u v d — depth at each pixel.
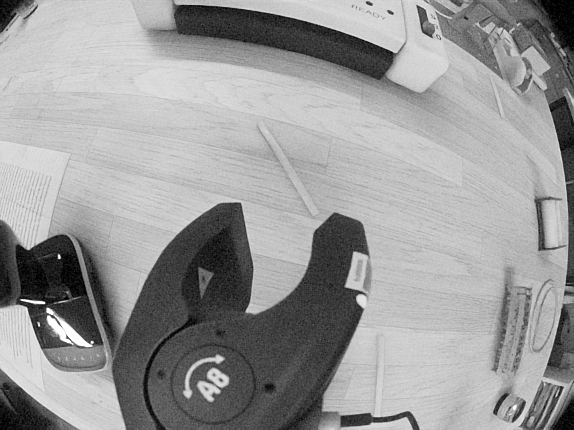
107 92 0.223
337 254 0.102
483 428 0.226
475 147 0.271
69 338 0.163
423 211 0.247
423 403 0.222
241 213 0.147
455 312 0.239
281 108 0.241
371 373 0.220
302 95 0.246
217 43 0.244
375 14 0.192
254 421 0.055
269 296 0.219
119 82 0.226
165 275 0.094
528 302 0.206
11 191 0.192
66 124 0.213
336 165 0.240
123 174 0.216
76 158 0.211
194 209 0.220
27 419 0.666
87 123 0.216
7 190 0.191
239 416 0.056
